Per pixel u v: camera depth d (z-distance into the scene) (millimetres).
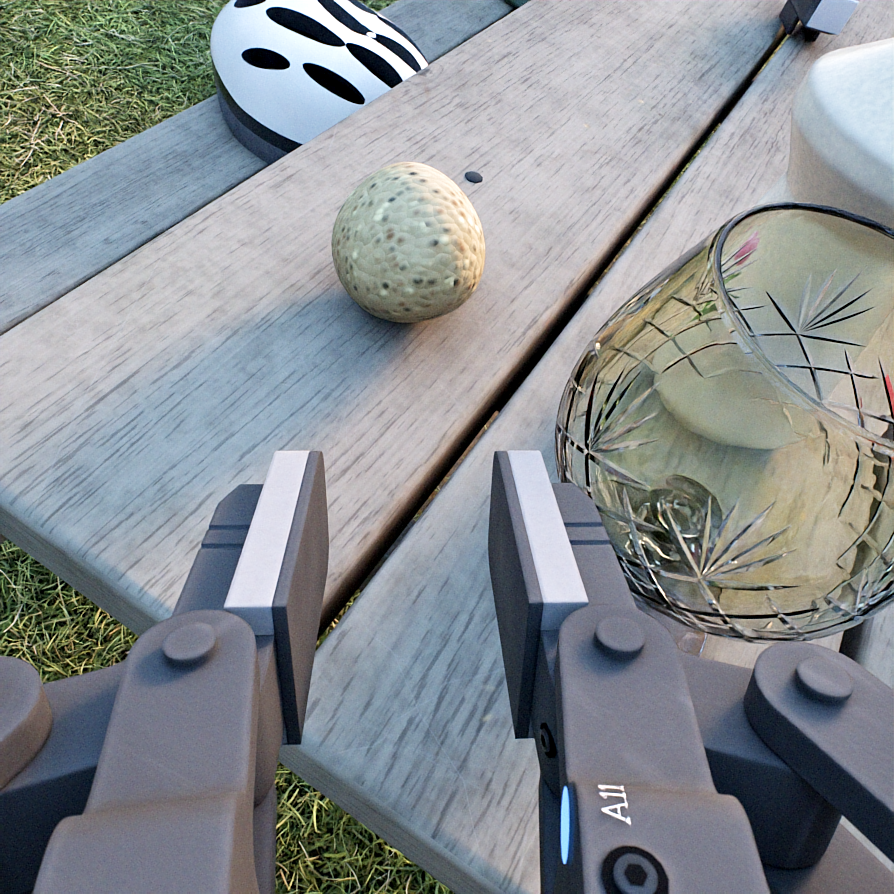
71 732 68
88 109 1424
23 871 67
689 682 75
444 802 184
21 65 1453
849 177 179
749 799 70
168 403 232
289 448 232
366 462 236
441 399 258
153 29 1624
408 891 808
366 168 322
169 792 57
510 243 315
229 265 271
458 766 190
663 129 400
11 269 619
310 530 97
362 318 271
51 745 66
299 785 843
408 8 1031
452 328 278
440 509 232
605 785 55
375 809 185
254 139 761
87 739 67
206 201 721
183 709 64
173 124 774
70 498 207
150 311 251
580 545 96
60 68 1474
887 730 65
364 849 821
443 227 233
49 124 1375
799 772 66
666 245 340
